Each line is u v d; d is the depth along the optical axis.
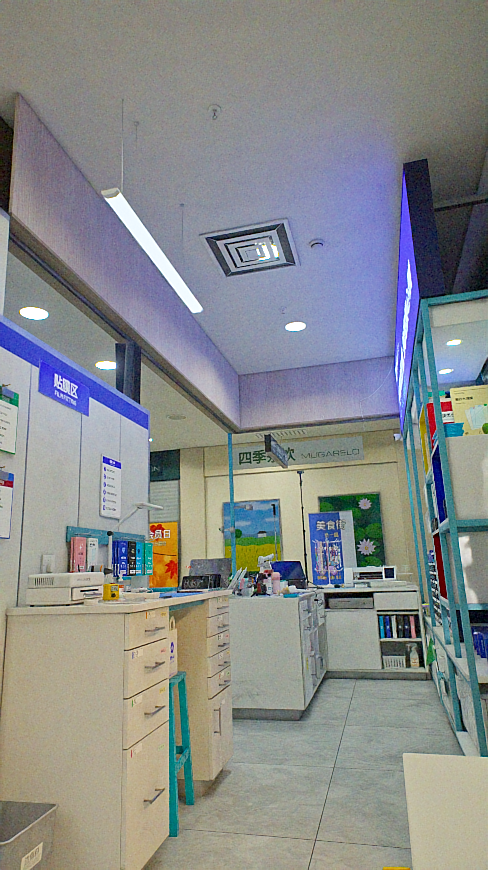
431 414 3.094
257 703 3.838
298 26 2.325
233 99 2.665
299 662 3.828
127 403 3.183
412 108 2.759
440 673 3.563
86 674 1.888
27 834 1.607
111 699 1.846
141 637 1.973
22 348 2.259
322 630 5.199
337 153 3.033
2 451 2.079
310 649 4.460
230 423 5.975
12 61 2.439
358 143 2.968
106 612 1.913
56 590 2.014
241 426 6.244
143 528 3.236
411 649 5.080
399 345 4.785
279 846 2.086
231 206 3.436
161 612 2.164
